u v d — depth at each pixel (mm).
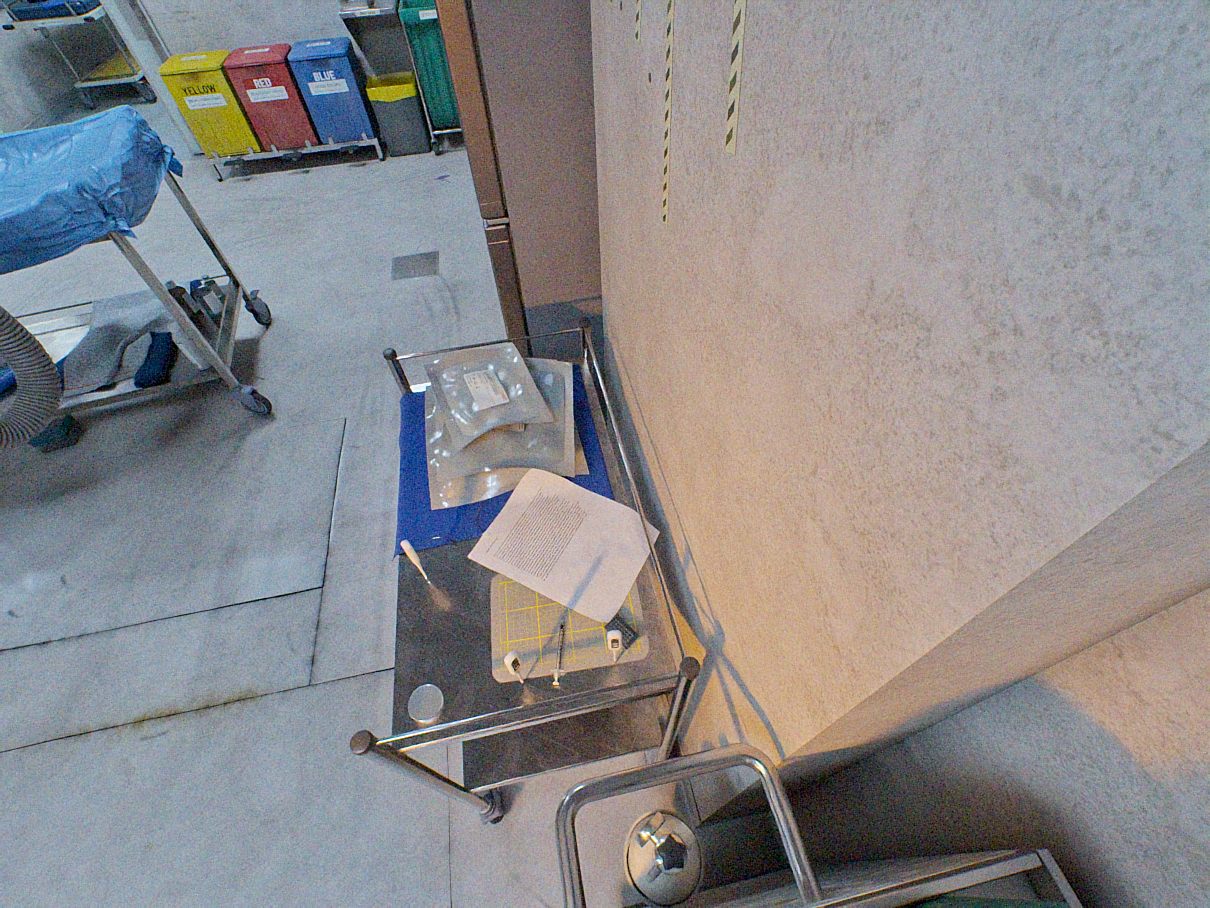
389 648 1657
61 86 4967
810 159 342
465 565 909
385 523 1950
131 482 2123
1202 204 155
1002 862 469
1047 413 214
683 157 569
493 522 959
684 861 655
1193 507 210
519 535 940
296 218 3477
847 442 359
